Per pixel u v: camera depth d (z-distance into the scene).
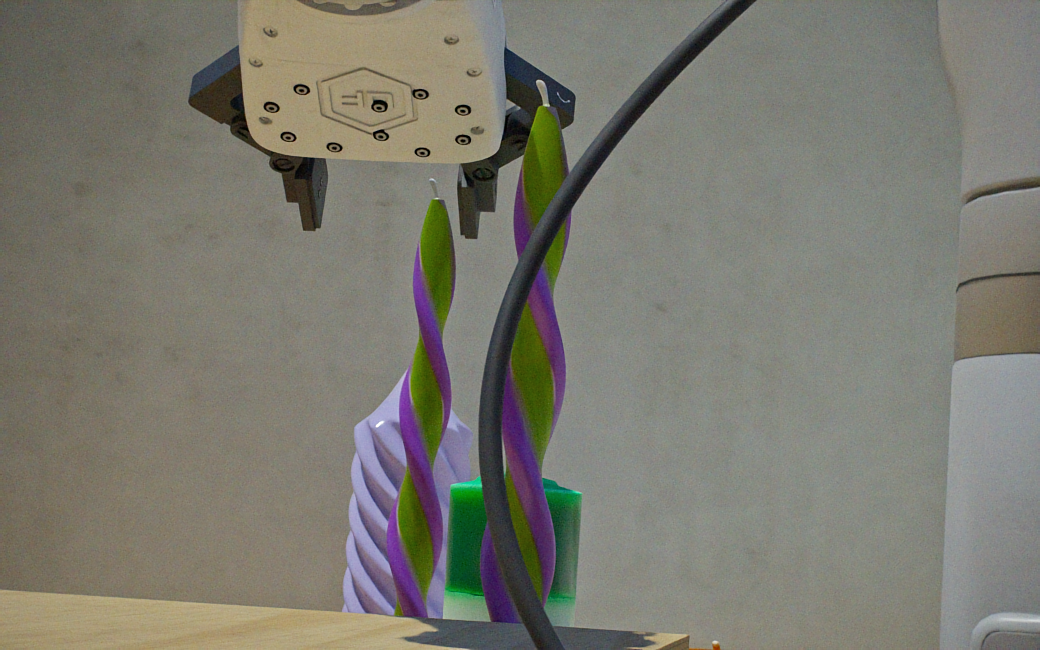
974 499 0.423
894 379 1.447
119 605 0.829
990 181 0.427
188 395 1.521
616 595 1.464
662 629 1.457
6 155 1.555
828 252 1.461
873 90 1.465
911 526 1.438
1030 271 0.414
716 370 1.466
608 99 1.492
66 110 1.551
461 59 0.891
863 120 1.464
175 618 0.764
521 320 0.904
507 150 0.966
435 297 1.196
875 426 1.447
